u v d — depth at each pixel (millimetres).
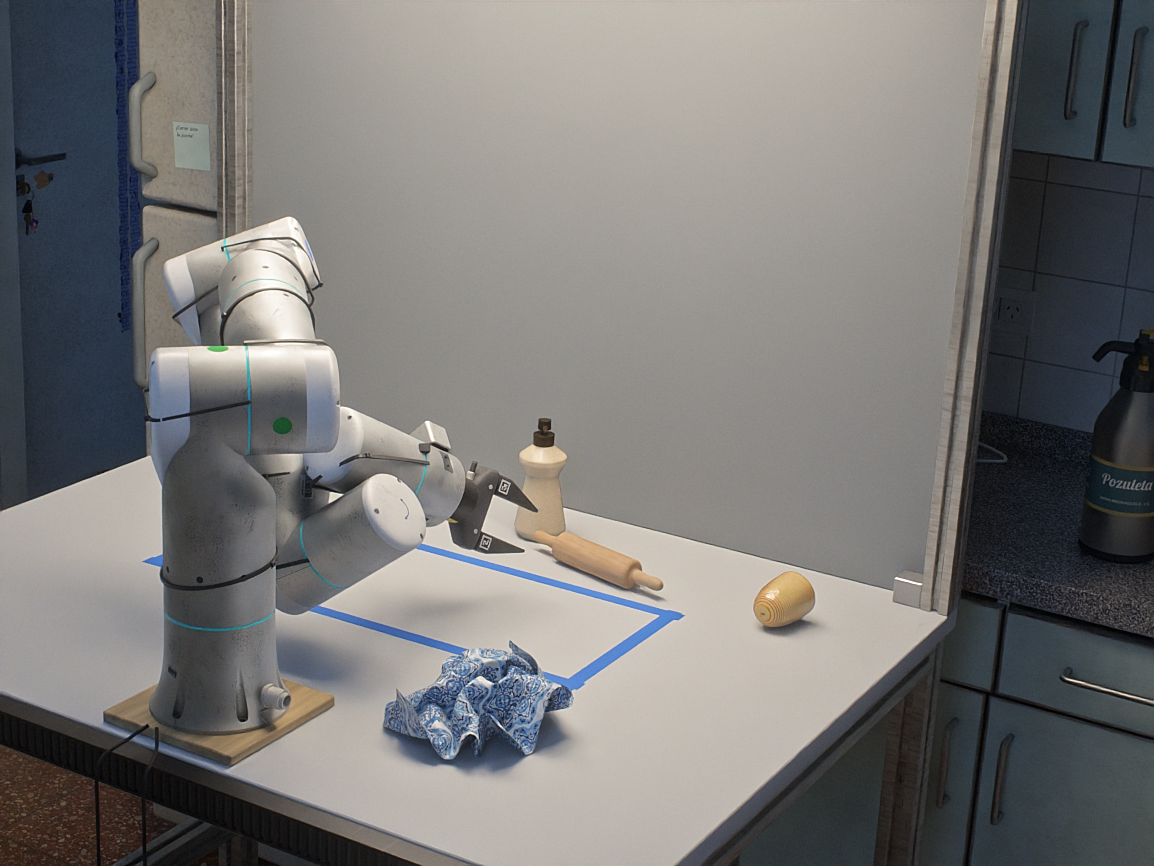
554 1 2778
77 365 5040
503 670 2272
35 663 2386
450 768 2185
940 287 2587
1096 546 2855
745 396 2774
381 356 3087
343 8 2964
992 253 2511
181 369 2112
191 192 3288
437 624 2550
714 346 2780
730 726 2314
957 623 2880
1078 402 3274
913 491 2677
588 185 2822
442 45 2890
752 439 2785
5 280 4645
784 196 2669
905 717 2712
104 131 4956
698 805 2132
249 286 2322
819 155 2629
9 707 2280
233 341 2249
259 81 3079
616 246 2822
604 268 2841
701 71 2688
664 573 2750
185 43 3218
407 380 3072
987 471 3210
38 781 3914
